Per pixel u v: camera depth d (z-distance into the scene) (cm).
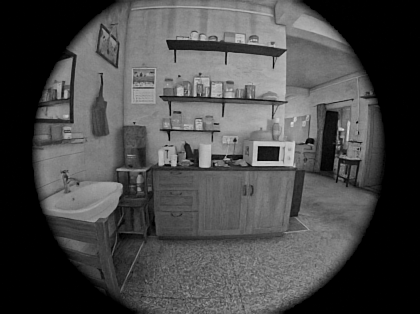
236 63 183.8
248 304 94.9
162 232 160.1
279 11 163.4
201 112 188.9
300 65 351.5
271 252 149.2
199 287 110.5
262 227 167.9
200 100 176.9
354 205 240.2
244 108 191.7
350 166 329.7
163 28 172.5
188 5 170.2
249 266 132.2
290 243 161.3
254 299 98.9
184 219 160.5
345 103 376.1
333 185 352.8
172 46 168.8
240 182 159.1
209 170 151.4
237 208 162.7
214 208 161.0
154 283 111.2
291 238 169.9
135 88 179.6
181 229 161.8
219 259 141.4
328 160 496.3
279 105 191.2
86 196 100.4
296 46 269.7
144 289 104.3
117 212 167.8
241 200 160.9
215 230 163.6
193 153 194.9
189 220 161.0
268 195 163.1
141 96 181.3
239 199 161.5
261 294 102.8
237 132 195.0
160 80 180.8
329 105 436.5
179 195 155.9
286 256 142.2
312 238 166.7
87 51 106.9
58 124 87.2
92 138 125.2
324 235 169.8
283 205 166.0
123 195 184.4
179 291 105.9
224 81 185.9
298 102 596.5
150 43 174.0
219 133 193.7
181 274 122.5
